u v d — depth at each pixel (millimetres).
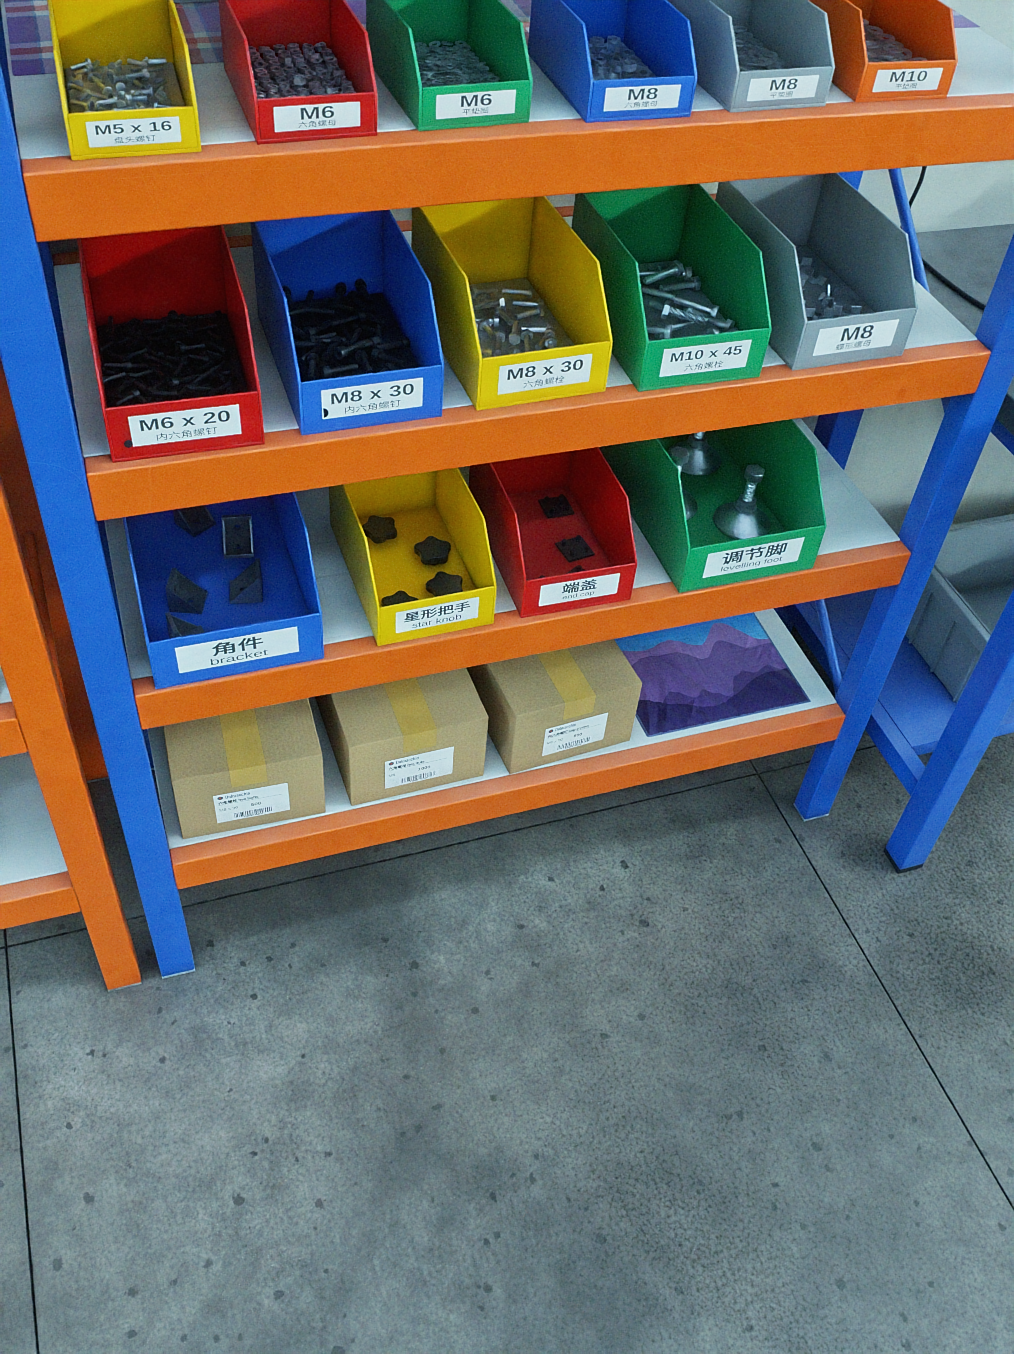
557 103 1139
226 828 1703
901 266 1409
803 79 1153
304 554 1456
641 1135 1737
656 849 2084
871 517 1747
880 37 1263
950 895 2059
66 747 1441
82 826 1549
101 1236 1591
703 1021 1868
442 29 1182
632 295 1319
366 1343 1526
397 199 1090
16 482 1638
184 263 1326
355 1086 1758
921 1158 1740
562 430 1341
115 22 1078
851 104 1191
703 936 1972
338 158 1046
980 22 1674
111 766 1489
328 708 1775
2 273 1022
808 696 1968
